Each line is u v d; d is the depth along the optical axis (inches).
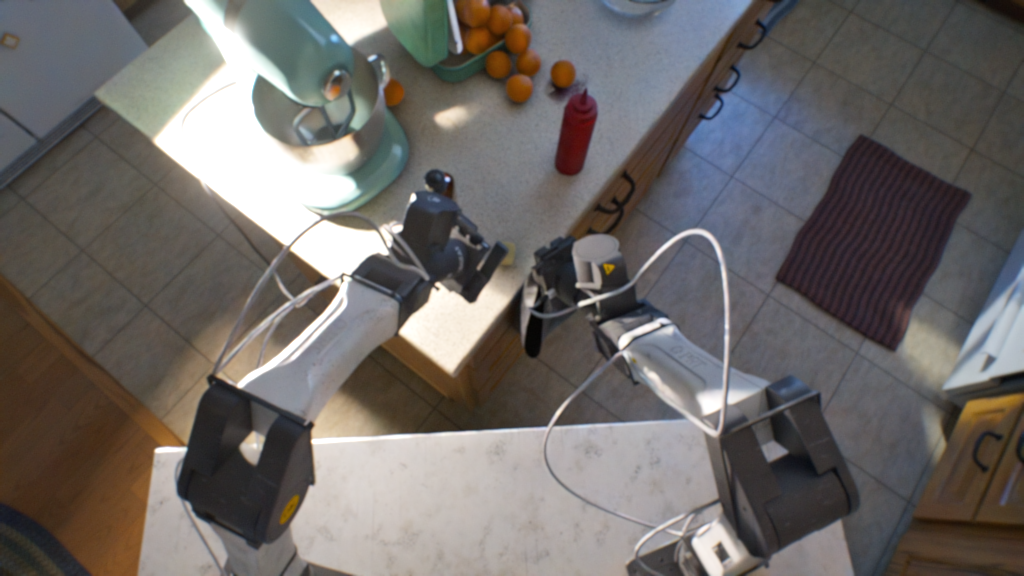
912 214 80.24
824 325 74.93
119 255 77.53
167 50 44.52
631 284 26.30
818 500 17.86
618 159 41.52
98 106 84.42
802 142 84.37
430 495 32.54
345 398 71.29
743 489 17.67
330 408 70.87
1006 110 86.54
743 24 53.64
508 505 32.40
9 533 65.64
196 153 41.43
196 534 31.77
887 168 82.70
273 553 22.52
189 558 31.36
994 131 85.26
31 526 65.90
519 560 31.45
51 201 80.20
